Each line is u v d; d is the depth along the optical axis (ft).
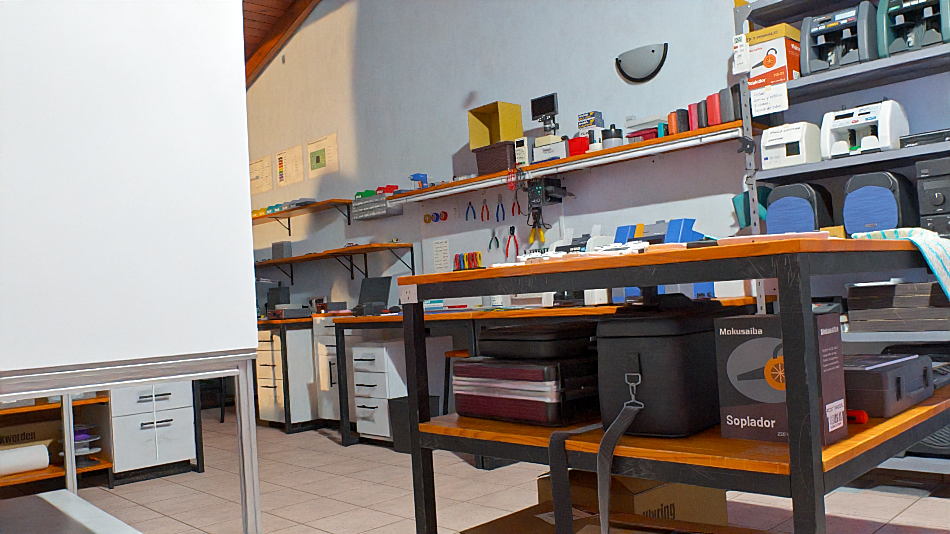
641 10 13.334
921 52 9.215
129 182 5.242
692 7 12.633
